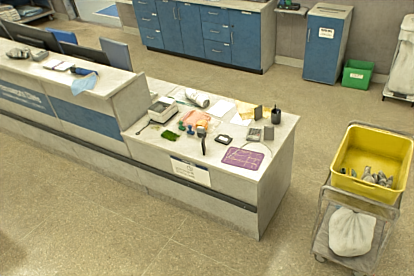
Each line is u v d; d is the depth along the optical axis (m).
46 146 3.481
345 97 4.078
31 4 6.576
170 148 2.344
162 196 2.925
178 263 2.491
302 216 2.763
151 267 2.477
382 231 2.424
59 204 2.980
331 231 2.268
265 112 2.624
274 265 2.445
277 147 2.303
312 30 3.929
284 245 2.565
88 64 2.578
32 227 2.803
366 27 4.001
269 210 2.614
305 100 4.071
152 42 5.116
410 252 2.478
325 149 3.379
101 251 2.599
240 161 2.207
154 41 5.083
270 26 4.358
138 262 2.513
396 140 2.087
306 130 3.627
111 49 3.274
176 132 2.481
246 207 2.306
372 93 4.117
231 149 2.304
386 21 3.858
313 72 4.254
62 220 2.844
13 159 3.470
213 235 2.661
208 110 2.680
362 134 2.176
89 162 3.141
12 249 2.653
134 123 2.582
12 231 2.783
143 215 2.845
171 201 2.902
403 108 3.851
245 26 4.180
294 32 4.472
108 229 2.753
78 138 2.941
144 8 4.782
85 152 3.049
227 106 2.712
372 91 4.151
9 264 2.557
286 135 2.398
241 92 4.279
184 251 2.565
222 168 2.169
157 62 5.012
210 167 2.257
